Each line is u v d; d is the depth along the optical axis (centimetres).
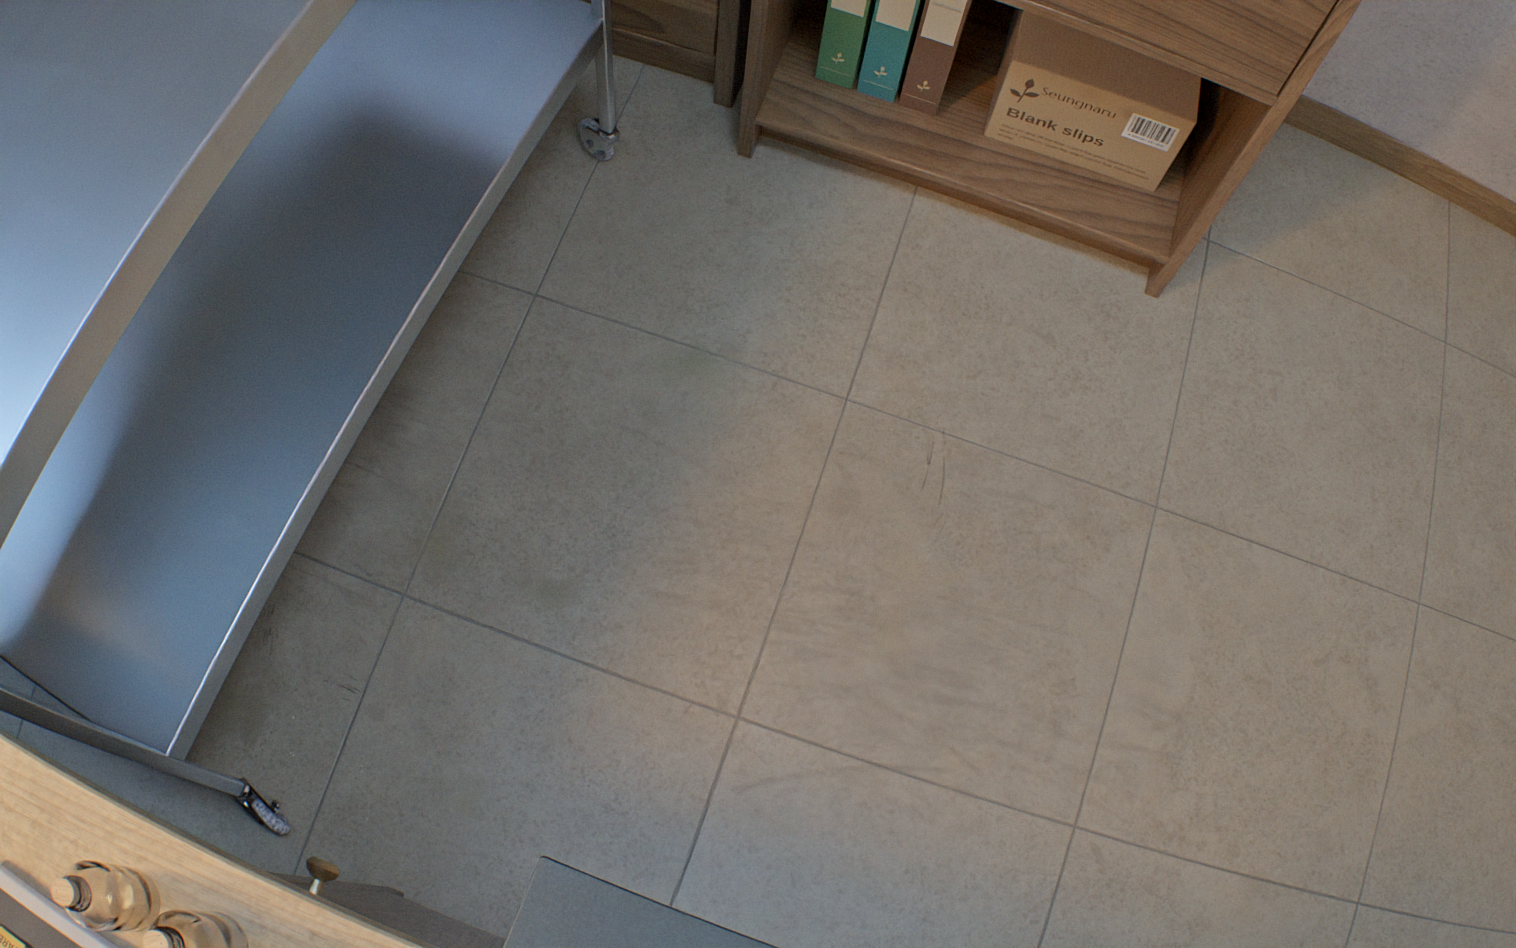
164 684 117.9
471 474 164.3
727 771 153.0
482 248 175.8
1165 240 170.0
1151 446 170.9
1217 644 161.5
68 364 76.4
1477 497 171.3
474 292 173.3
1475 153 177.6
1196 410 173.2
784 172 182.6
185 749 119.1
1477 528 169.5
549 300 173.6
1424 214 188.8
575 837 149.1
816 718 155.8
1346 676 160.7
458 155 140.4
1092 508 167.3
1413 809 154.3
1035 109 164.9
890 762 154.3
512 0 148.6
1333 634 162.7
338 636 155.8
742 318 174.0
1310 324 179.4
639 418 168.2
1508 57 154.7
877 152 172.0
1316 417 174.1
